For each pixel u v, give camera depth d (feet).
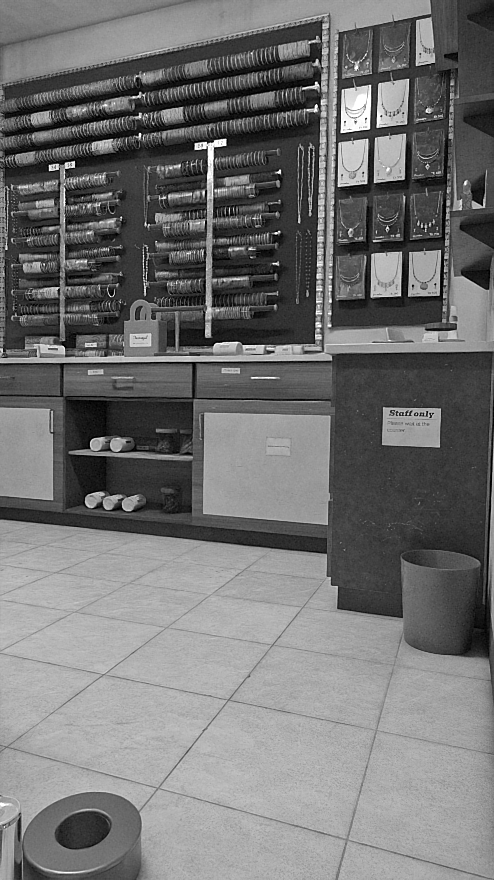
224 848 2.712
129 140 9.744
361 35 8.633
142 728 3.693
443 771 3.312
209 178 9.173
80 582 6.618
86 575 6.886
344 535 5.844
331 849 2.718
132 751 3.449
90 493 10.085
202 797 3.059
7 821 2.255
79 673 4.420
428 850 2.722
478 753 3.490
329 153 8.943
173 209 9.822
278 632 5.276
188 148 9.681
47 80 10.569
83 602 5.968
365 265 8.754
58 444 9.380
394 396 5.620
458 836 2.814
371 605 5.781
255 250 8.920
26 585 6.478
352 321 8.879
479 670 4.587
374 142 8.657
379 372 5.658
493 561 4.670
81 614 5.633
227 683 4.303
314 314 9.075
